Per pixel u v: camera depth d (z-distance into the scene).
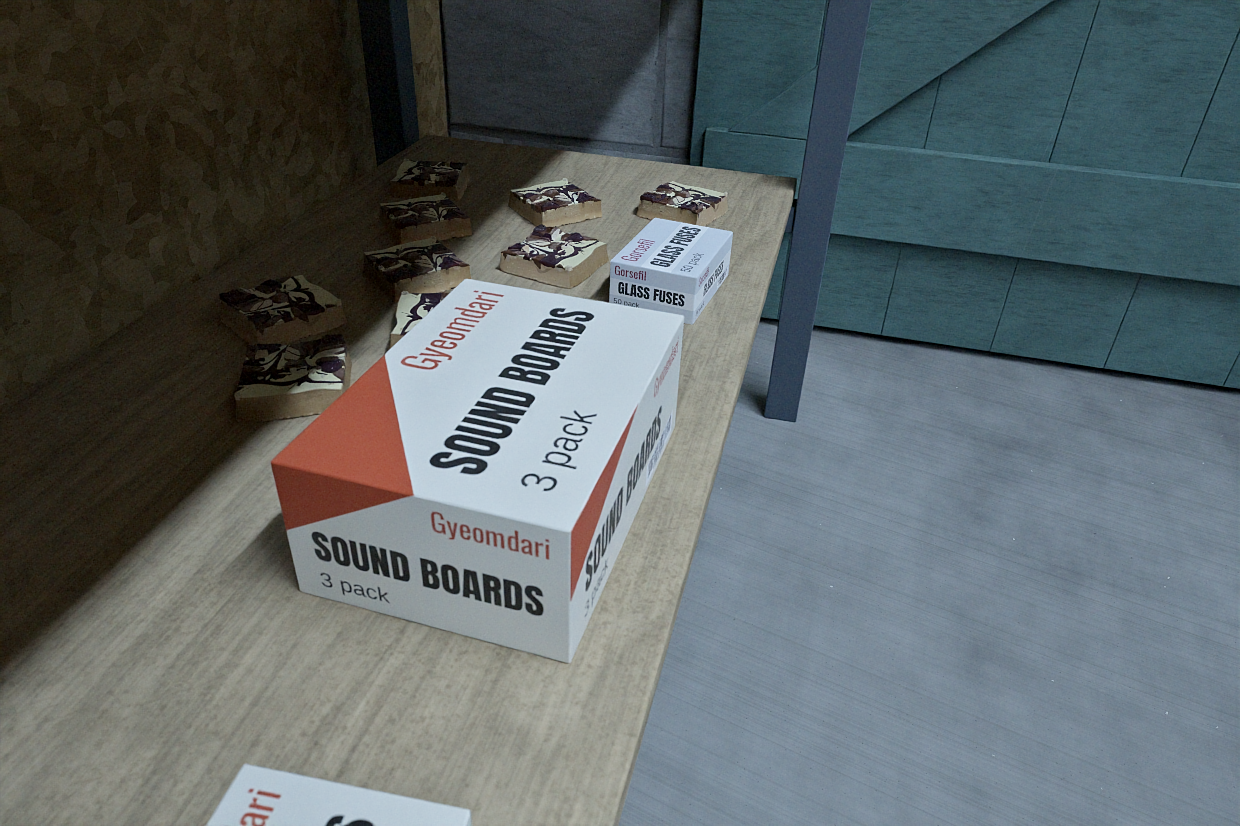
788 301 0.994
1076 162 1.064
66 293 0.683
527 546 0.363
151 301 0.772
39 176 0.642
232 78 0.825
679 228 0.726
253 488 0.491
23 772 0.342
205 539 0.455
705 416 0.567
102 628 0.403
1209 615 0.831
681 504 0.492
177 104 0.762
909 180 1.109
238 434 0.533
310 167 0.972
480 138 1.292
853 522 0.926
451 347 0.470
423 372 0.448
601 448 0.398
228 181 0.844
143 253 0.754
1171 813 0.659
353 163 1.057
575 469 0.385
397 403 0.423
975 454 1.037
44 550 0.444
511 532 0.361
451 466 0.383
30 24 0.614
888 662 0.770
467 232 0.797
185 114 0.774
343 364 0.570
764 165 1.146
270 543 0.454
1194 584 0.866
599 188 0.916
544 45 1.194
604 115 1.225
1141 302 1.133
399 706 0.374
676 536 0.469
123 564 0.438
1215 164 1.027
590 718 0.372
